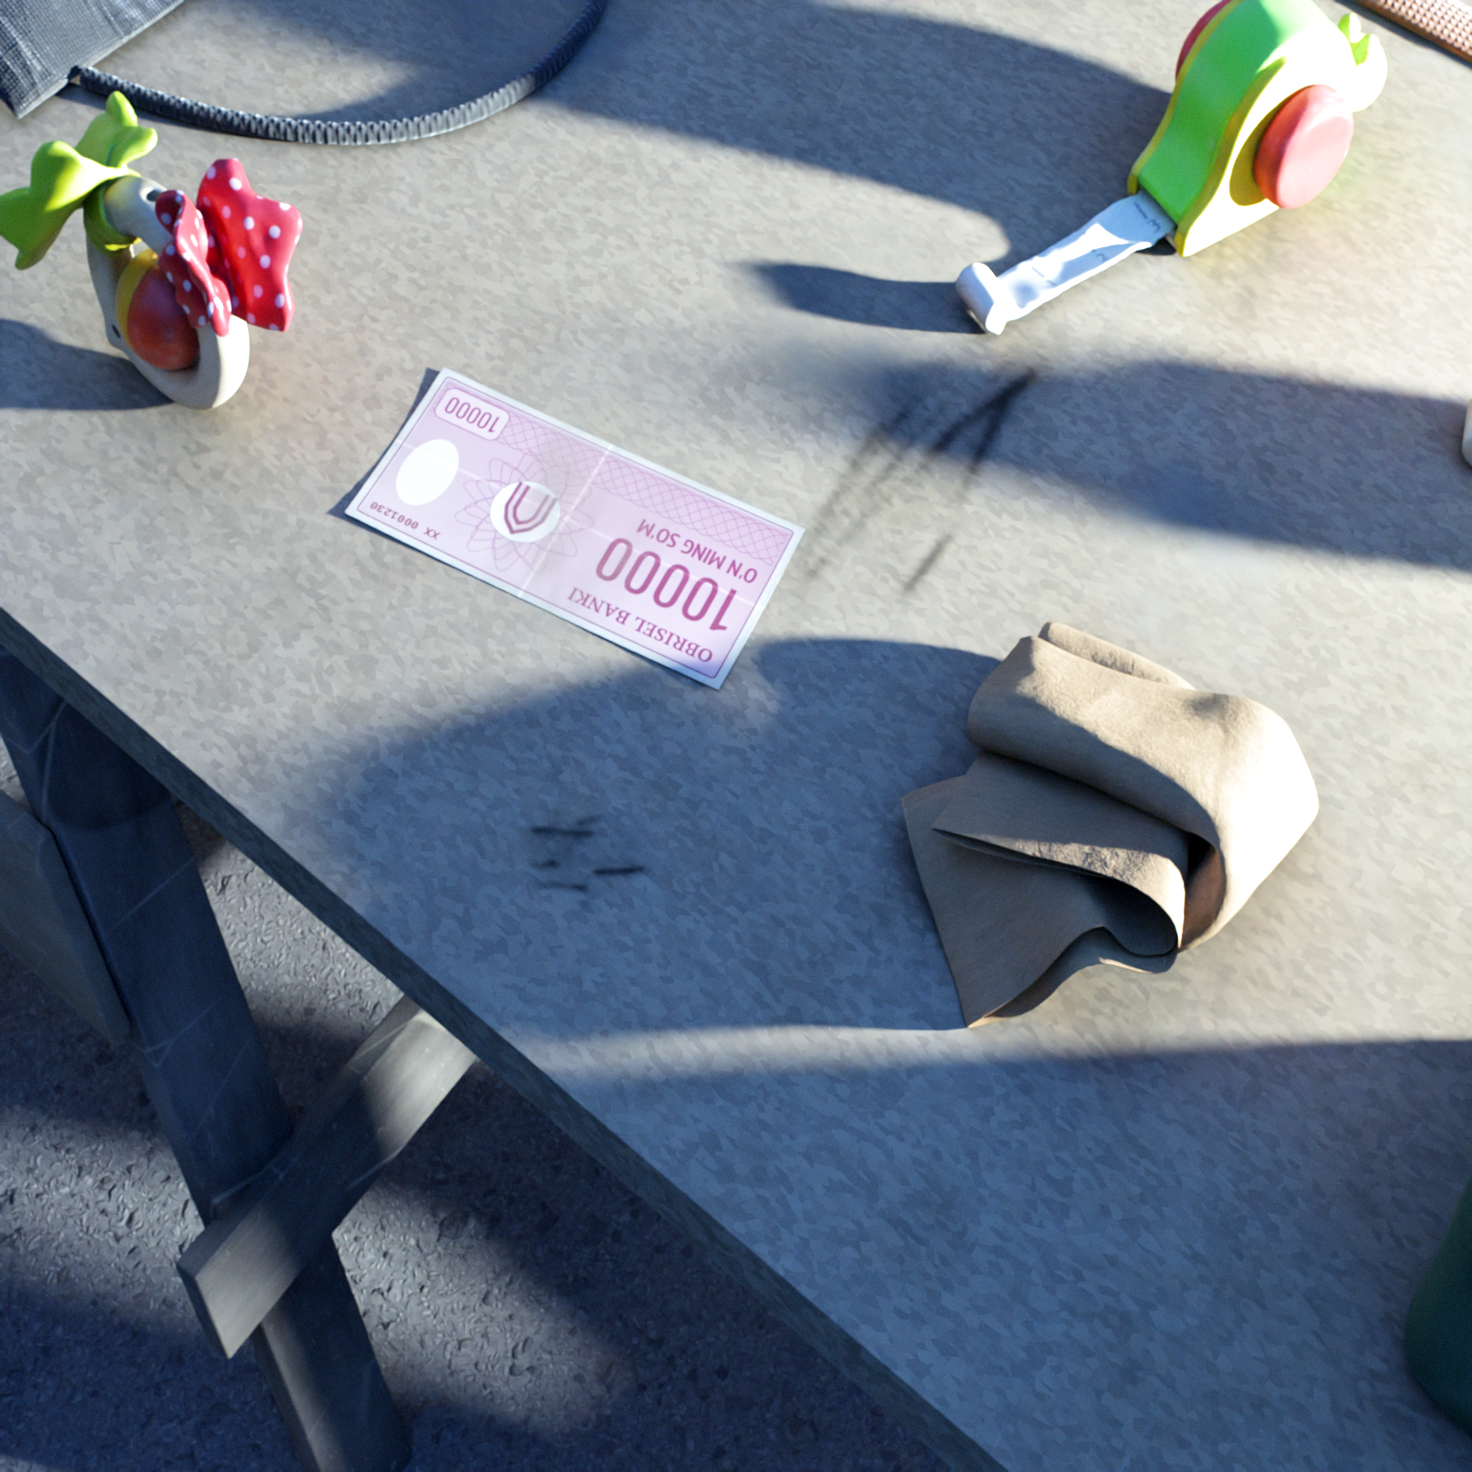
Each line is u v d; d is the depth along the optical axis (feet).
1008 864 2.355
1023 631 2.615
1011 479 2.736
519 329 2.857
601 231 2.951
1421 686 2.580
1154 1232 2.226
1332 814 2.487
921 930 2.403
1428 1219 2.237
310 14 3.171
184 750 2.514
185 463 2.734
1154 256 2.939
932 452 2.757
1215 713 2.411
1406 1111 2.299
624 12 3.181
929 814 2.412
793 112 3.076
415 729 2.532
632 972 2.373
